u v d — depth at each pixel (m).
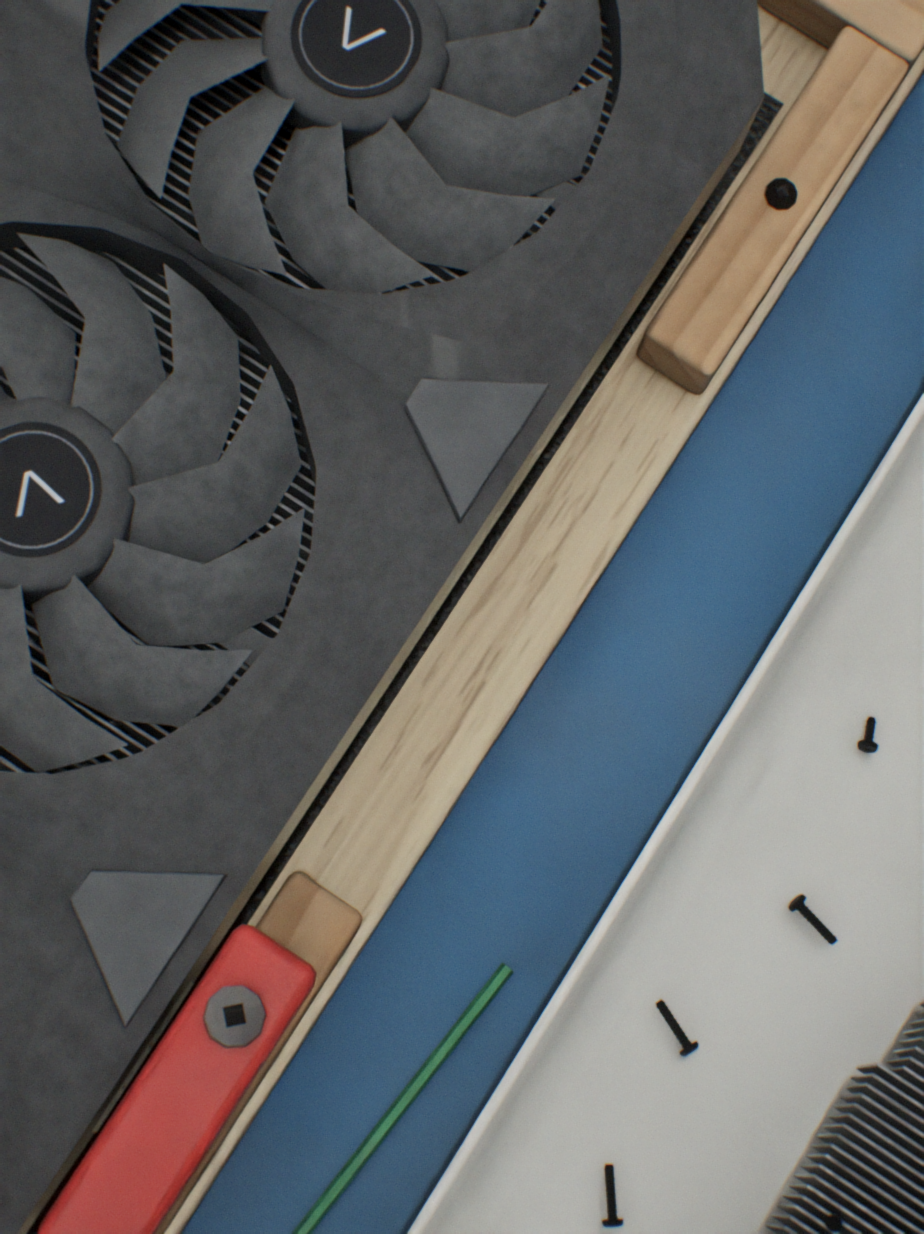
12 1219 0.335
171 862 0.346
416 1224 0.374
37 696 0.353
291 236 0.378
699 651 0.424
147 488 0.361
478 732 0.399
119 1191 0.327
